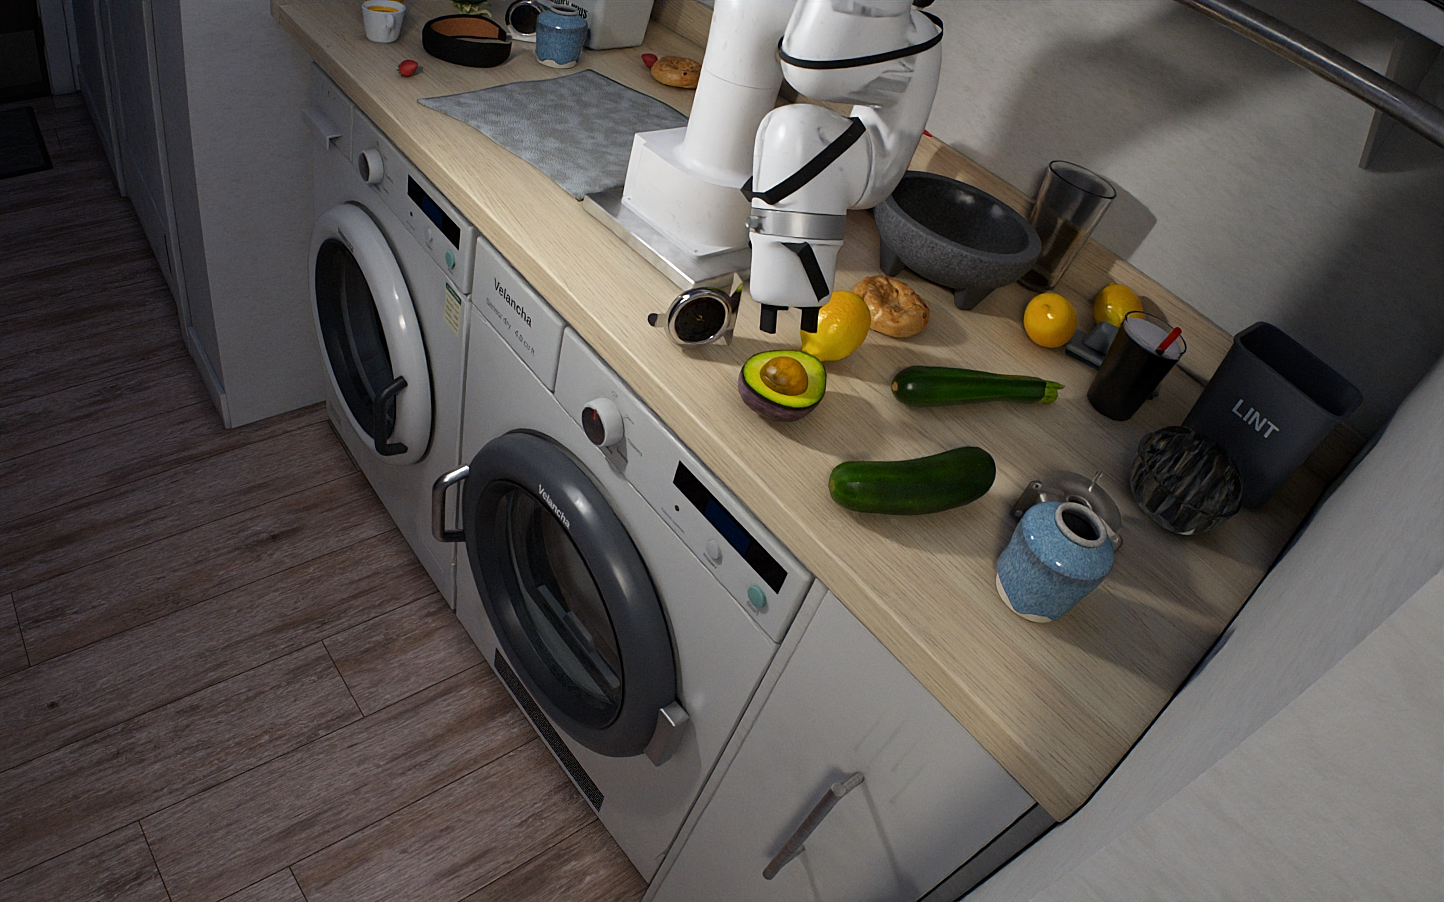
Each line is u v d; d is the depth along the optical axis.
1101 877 0.352
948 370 0.802
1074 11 0.983
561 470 0.990
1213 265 0.957
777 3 0.753
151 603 1.431
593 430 0.909
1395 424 0.707
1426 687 0.229
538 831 1.324
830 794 0.675
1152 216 0.997
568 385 0.966
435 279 1.171
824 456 0.729
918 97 0.632
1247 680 0.385
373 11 1.148
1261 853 0.288
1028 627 0.638
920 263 0.927
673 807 1.112
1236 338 0.789
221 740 1.291
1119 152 1.002
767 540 0.780
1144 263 1.024
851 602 0.648
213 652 1.399
